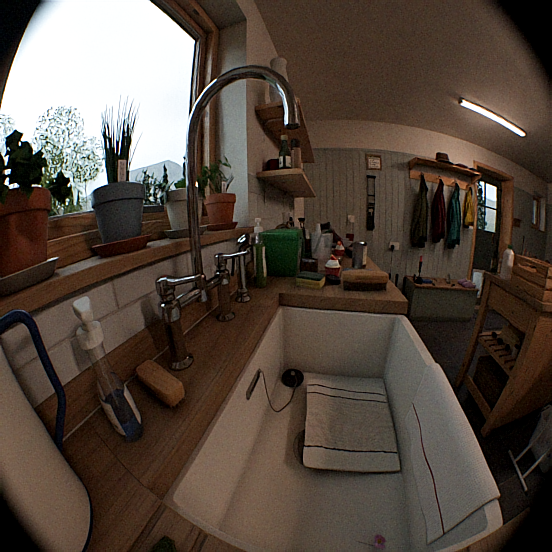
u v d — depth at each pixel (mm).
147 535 70
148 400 221
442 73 700
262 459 367
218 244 562
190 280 246
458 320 1821
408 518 166
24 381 80
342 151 2179
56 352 137
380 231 2279
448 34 349
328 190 2372
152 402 219
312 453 344
